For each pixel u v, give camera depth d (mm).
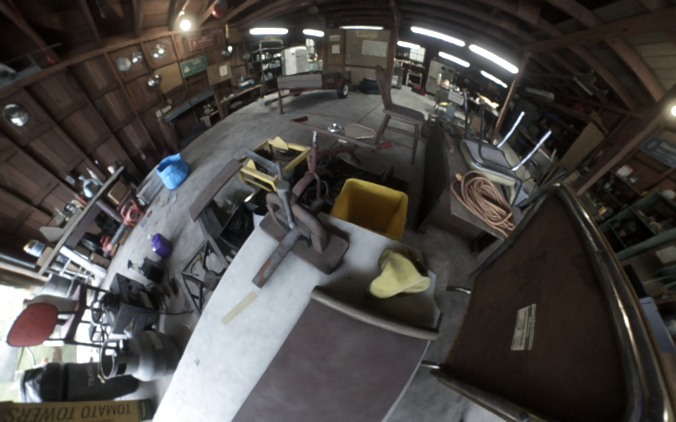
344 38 2323
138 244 744
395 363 248
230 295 348
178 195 1179
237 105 2765
